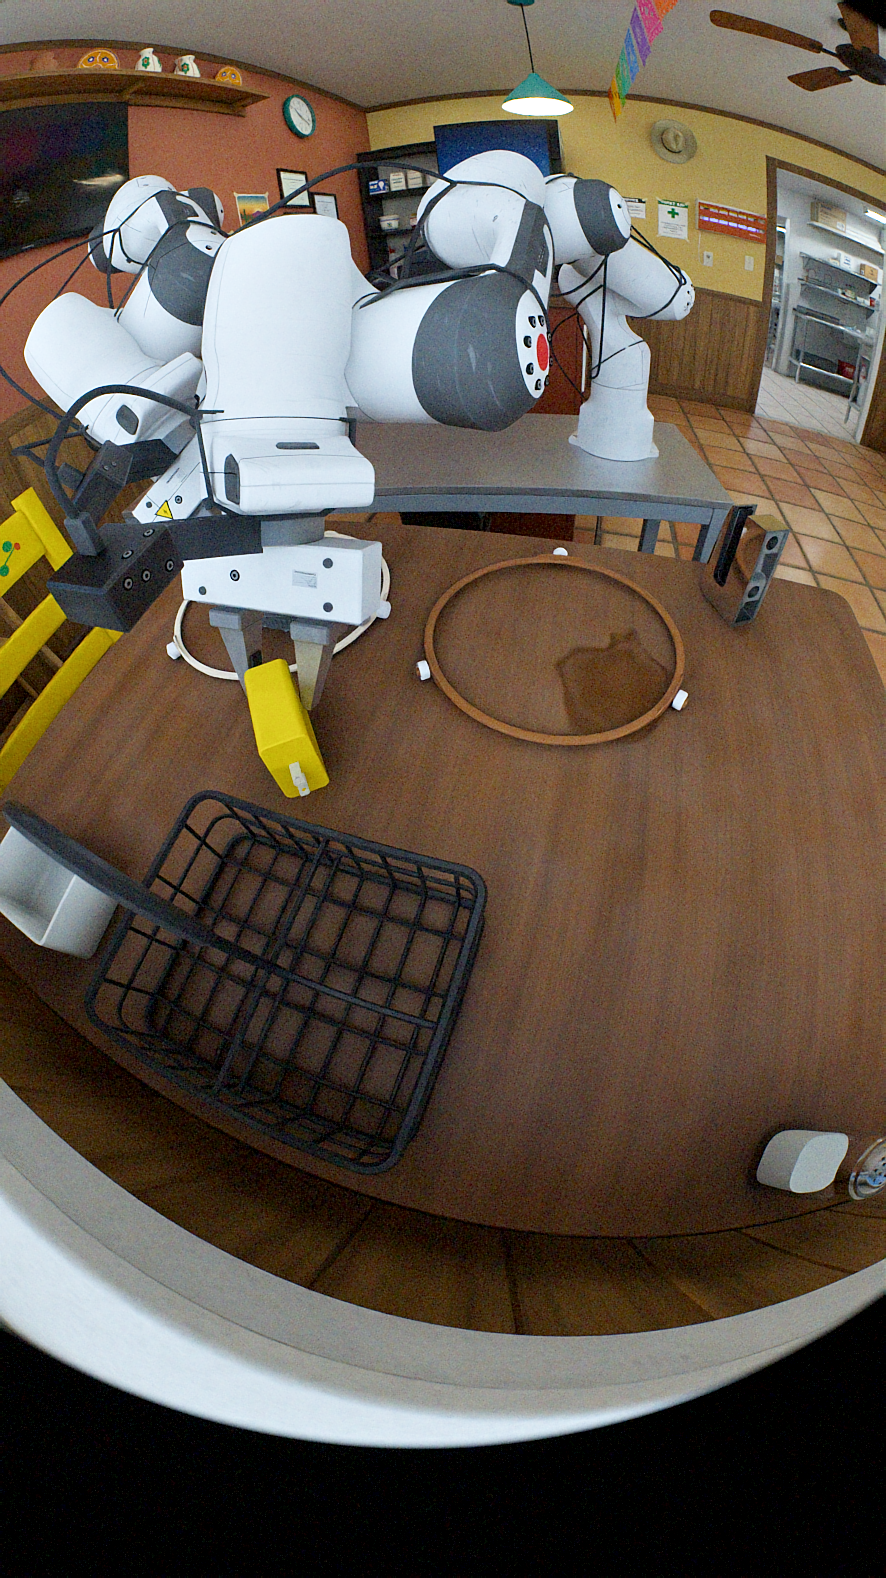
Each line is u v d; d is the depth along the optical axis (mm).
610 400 771
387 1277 98
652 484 763
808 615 379
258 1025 209
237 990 224
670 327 2754
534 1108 169
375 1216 171
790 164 1350
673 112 1444
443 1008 167
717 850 251
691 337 2744
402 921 244
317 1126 169
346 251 209
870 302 2878
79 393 290
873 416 2431
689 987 199
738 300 2374
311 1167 151
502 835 281
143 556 164
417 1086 143
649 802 282
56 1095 156
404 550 500
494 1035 200
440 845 280
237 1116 133
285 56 1006
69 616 170
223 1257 76
